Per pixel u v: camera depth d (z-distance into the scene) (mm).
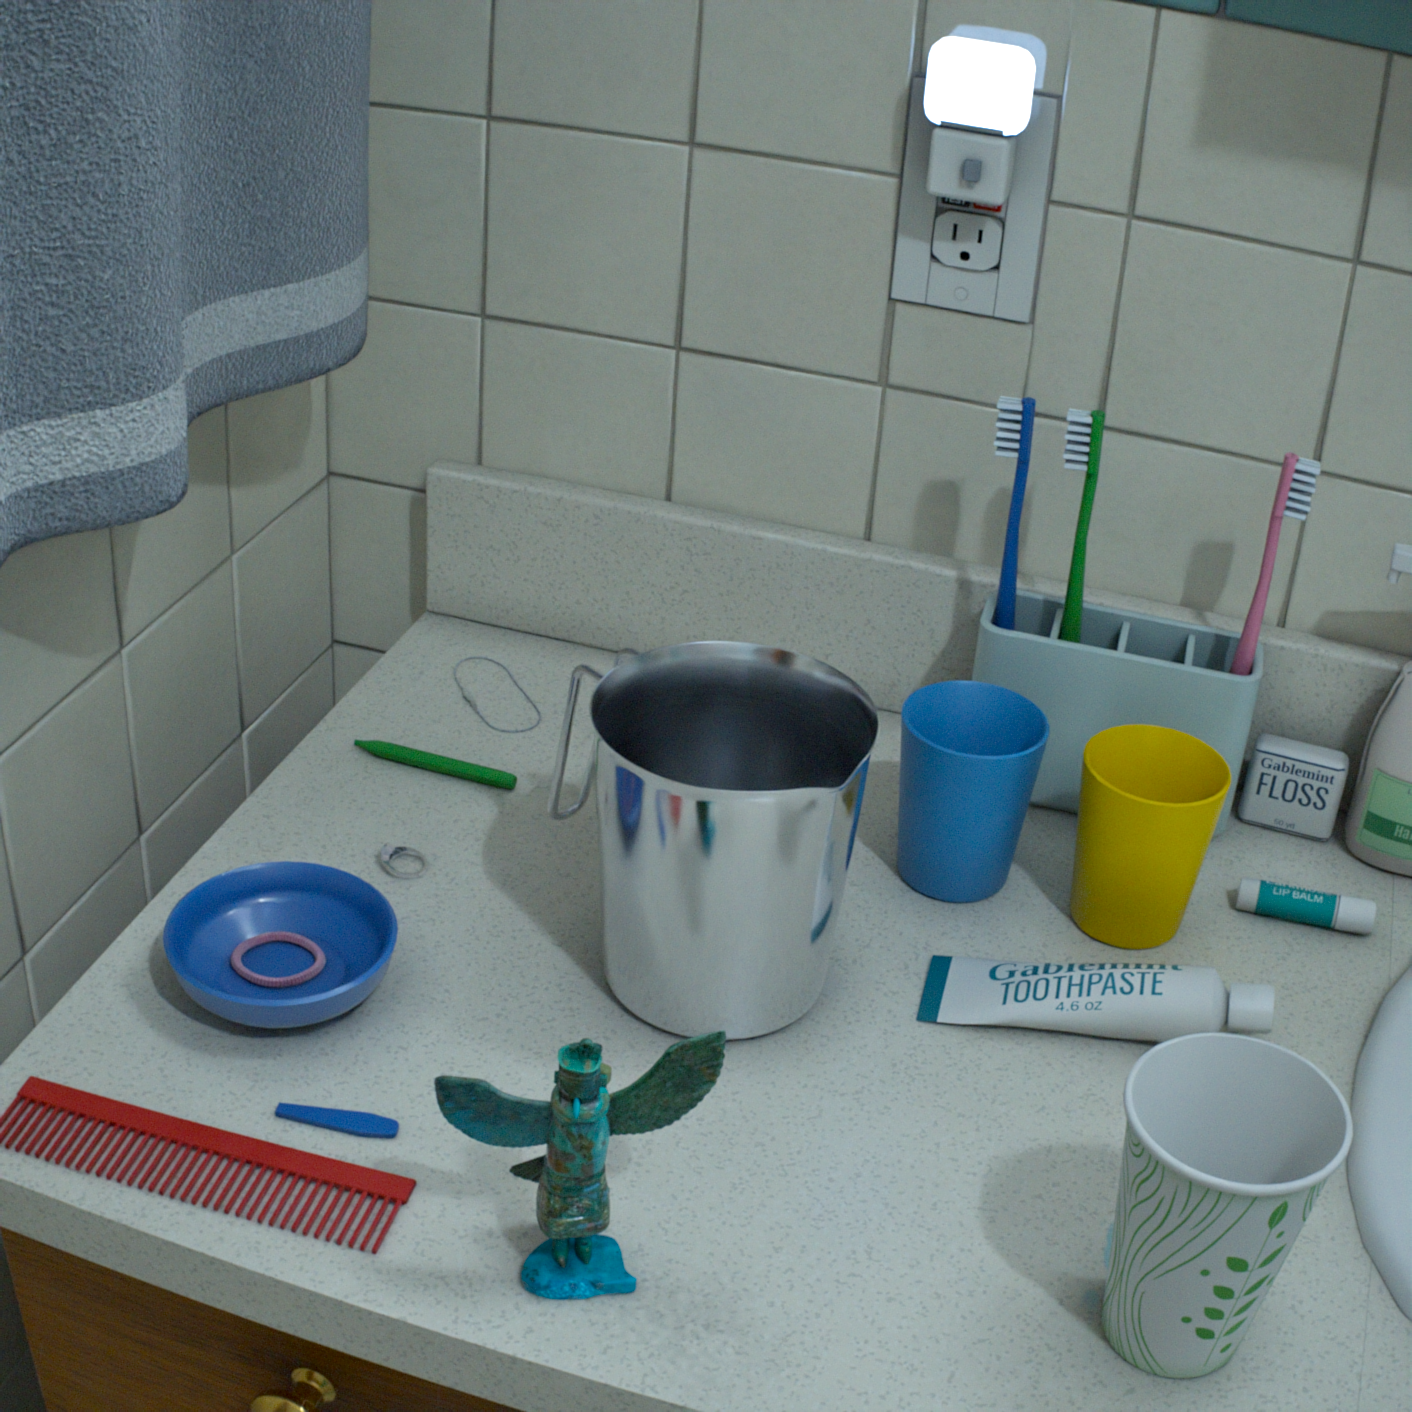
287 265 877
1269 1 844
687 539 1051
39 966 917
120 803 966
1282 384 934
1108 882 879
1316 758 963
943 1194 753
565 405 1058
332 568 1155
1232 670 947
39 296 703
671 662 839
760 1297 701
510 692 1055
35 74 660
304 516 1103
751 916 782
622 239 1003
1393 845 950
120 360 735
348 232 905
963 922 907
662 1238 724
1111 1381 673
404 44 984
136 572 935
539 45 964
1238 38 860
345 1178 732
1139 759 909
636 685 832
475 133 998
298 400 1063
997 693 924
